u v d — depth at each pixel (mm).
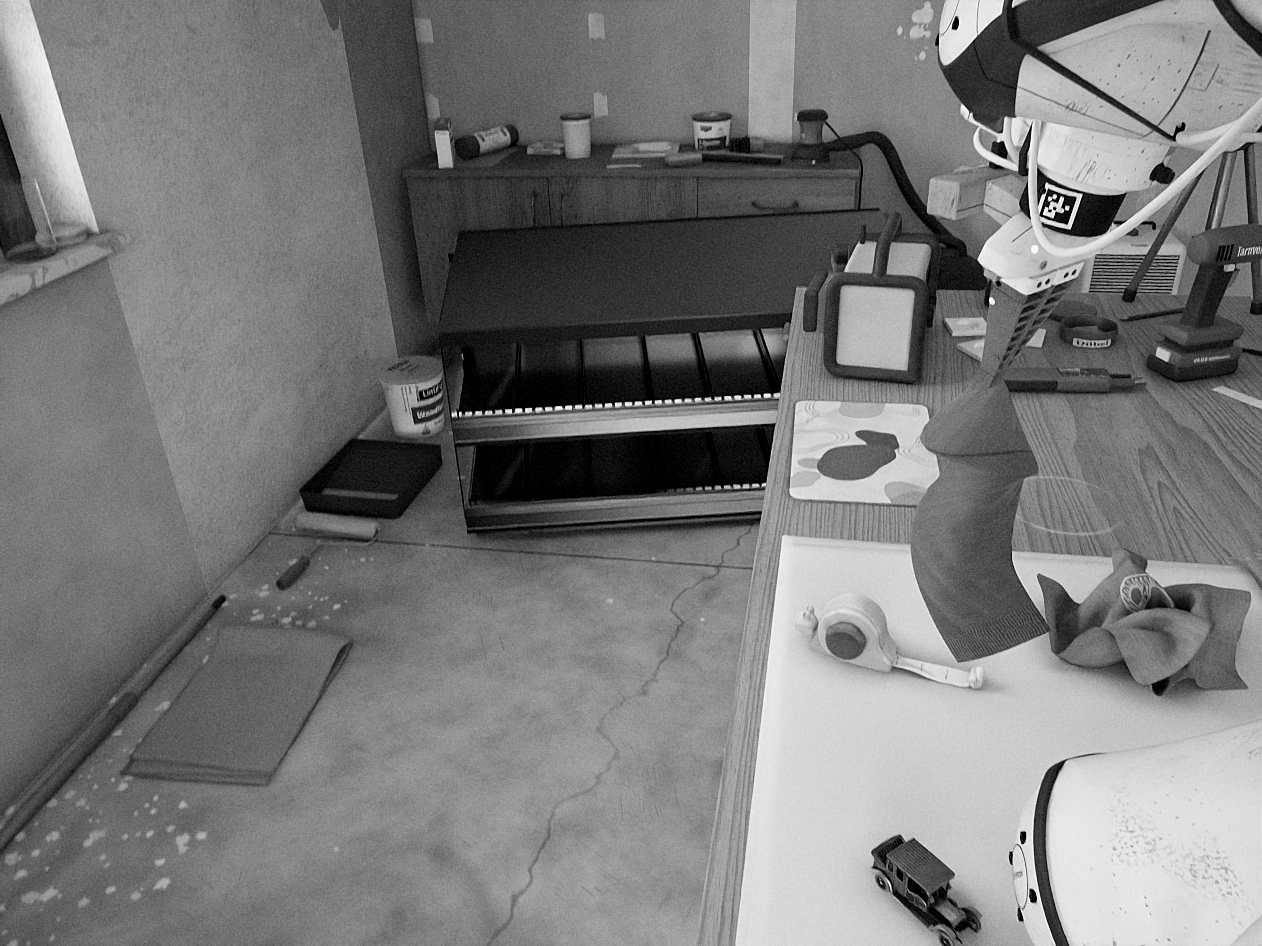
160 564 2340
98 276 2089
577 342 2849
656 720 2074
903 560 1200
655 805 1876
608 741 2027
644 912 1675
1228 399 1545
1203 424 1476
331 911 1703
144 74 2190
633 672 2209
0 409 1860
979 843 835
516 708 2124
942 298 1994
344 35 3050
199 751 2022
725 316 2411
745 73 3410
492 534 2701
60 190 2053
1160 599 1023
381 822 1868
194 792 1953
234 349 2581
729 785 903
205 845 1838
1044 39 448
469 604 2457
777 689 1011
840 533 1260
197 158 2387
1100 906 366
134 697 2170
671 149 3435
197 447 2452
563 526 2663
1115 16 396
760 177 3166
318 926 1678
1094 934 367
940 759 919
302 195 2865
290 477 2889
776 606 1131
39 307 1938
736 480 2722
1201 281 1563
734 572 2528
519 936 1645
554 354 2798
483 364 2766
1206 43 474
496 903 1703
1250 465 1365
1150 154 601
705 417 2534
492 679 2209
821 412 1561
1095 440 1446
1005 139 642
